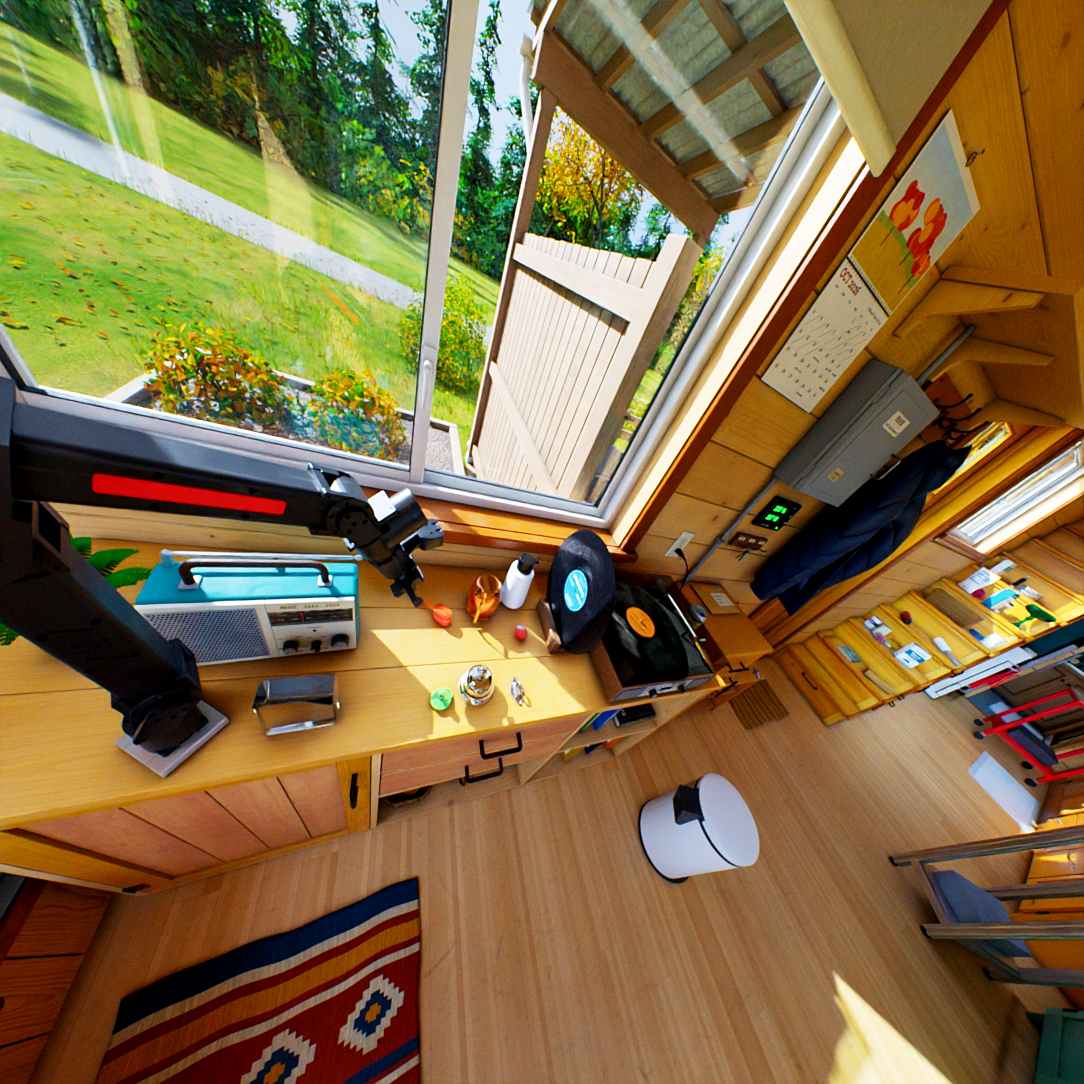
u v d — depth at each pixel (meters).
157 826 0.538
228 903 0.834
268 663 0.557
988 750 3.376
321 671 0.583
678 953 1.146
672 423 0.887
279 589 0.494
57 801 0.375
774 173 0.617
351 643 0.612
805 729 2.335
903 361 0.883
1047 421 1.042
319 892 0.907
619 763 1.552
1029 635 2.468
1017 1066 1.355
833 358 0.794
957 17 0.432
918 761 2.668
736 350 0.727
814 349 0.759
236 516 0.309
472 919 0.994
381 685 0.608
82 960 0.672
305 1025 0.760
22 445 0.201
